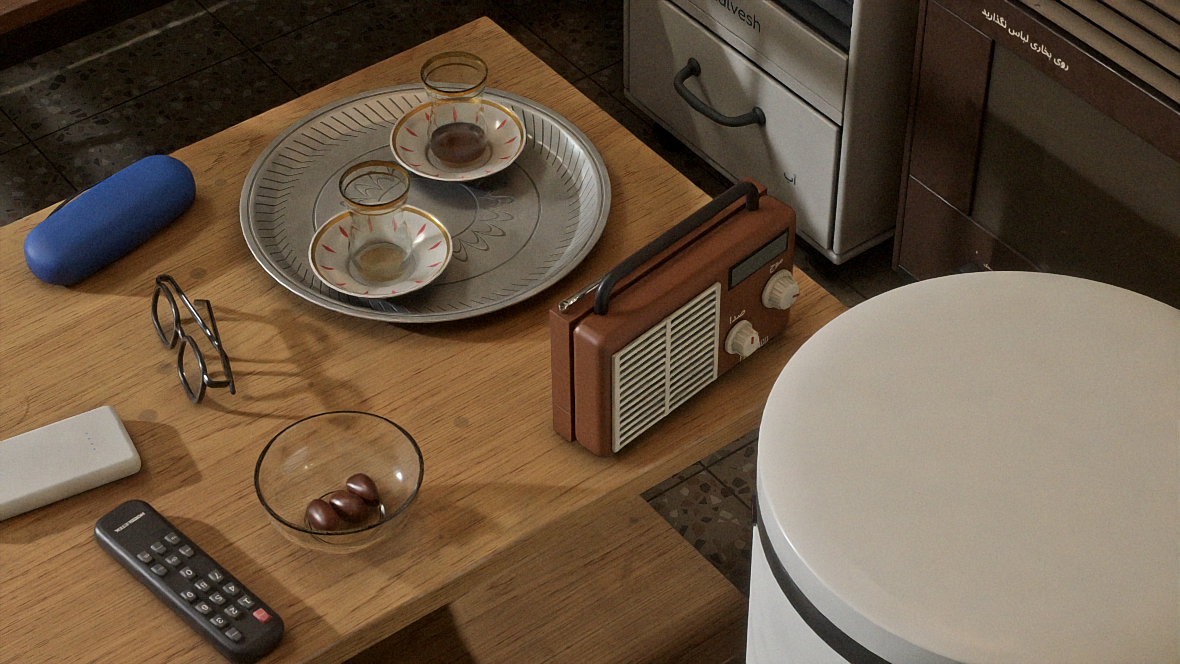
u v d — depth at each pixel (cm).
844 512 139.7
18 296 186.6
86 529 168.4
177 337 179.8
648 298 167.0
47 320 184.5
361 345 182.0
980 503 139.6
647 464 172.4
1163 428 144.0
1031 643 132.6
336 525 165.7
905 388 146.8
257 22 294.9
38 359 181.3
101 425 173.6
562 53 289.5
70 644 160.7
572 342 166.8
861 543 137.9
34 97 284.1
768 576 145.0
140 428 175.7
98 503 170.2
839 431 144.4
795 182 249.9
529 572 209.6
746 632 204.4
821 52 236.0
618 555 211.0
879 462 142.3
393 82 206.4
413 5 297.2
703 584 208.4
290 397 177.9
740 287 173.3
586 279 187.3
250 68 287.9
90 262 186.2
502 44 210.4
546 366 180.0
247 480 171.7
